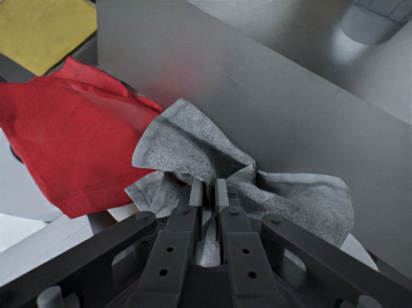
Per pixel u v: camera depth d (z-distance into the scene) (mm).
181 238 73
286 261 94
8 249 140
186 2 167
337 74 145
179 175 183
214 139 202
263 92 171
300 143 175
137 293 52
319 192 173
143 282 56
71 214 136
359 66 146
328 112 154
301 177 185
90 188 157
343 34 154
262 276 58
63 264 68
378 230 178
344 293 65
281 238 82
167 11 179
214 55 177
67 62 270
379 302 57
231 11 163
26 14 368
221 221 94
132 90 313
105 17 216
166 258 64
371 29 141
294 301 58
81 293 70
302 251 75
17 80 332
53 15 370
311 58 149
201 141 202
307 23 157
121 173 179
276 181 201
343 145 159
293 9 161
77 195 149
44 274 64
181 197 121
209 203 128
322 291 71
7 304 56
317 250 75
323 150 169
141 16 194
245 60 166
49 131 164
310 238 81
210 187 131
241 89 179
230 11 163
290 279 85
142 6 189
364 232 185
